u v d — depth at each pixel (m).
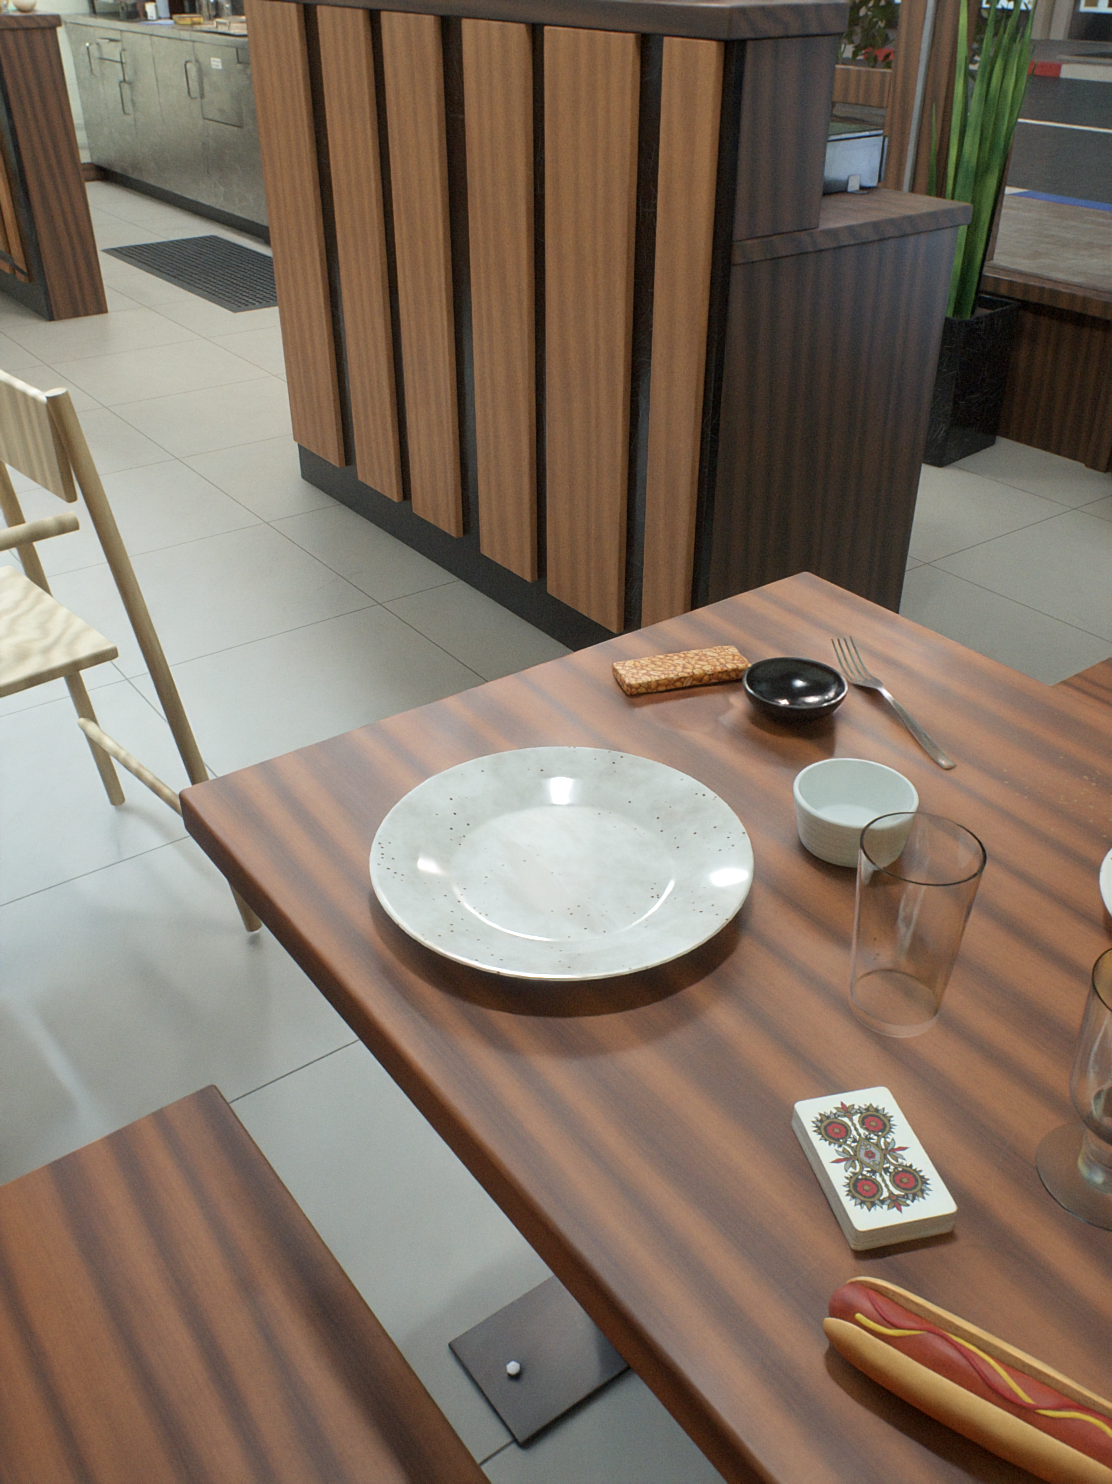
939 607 2.983
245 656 2.781
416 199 2.695
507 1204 0.718
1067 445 3.806
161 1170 1.071
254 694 2.643
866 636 1.242
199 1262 0.997
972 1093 0.755
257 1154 1.085
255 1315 0.959
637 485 2.430
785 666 1.146
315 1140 1.671
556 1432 1.348
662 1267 0.657
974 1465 0.573
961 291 3.691
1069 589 3.065
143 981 1.923
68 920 2.041
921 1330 0.593
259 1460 0.869
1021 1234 0.674
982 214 3.513
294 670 2.728
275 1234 1.019
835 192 2.455
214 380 4.473
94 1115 1.707
